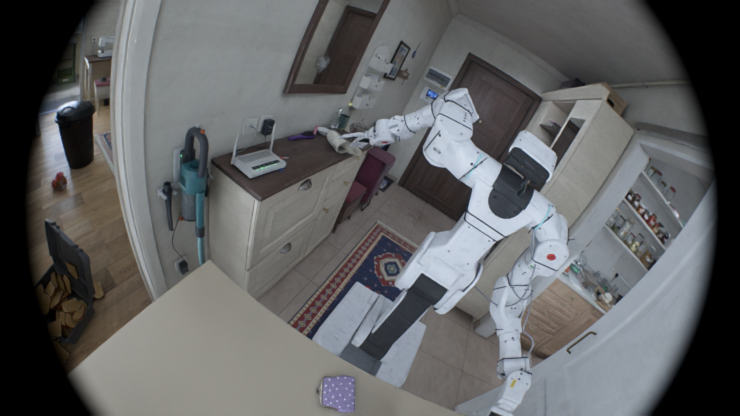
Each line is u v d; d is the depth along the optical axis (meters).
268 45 0.814
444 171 3.462
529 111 2.671
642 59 0.794
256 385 0.502
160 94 0.535
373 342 1.014
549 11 1.195
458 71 2.848
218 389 0.443
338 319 1.232
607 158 1.199
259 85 0.925
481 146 3.129
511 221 0.620
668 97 0.706
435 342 1.800
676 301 0.402
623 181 1.118
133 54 0.368
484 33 2.497
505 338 0.707
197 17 0.477
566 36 1.367
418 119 0.955
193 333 0.521
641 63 0.836
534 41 1.941
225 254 1.140
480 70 2.735
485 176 0.606
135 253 0.783
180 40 0.482
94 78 1.864
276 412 0.466
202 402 0.395
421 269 0.835
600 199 1.252
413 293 0.890
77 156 1.222
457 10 2.350
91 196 1.241
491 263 1.845
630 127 1.037
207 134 0.826
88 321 0.704
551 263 0.606
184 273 1.026
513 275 0.770
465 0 1.947
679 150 0.602
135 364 0.360
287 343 0.642
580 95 1.405
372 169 2.545
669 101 0.697
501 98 2.776
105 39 1.558
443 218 3.552
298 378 0.569
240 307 0.660
